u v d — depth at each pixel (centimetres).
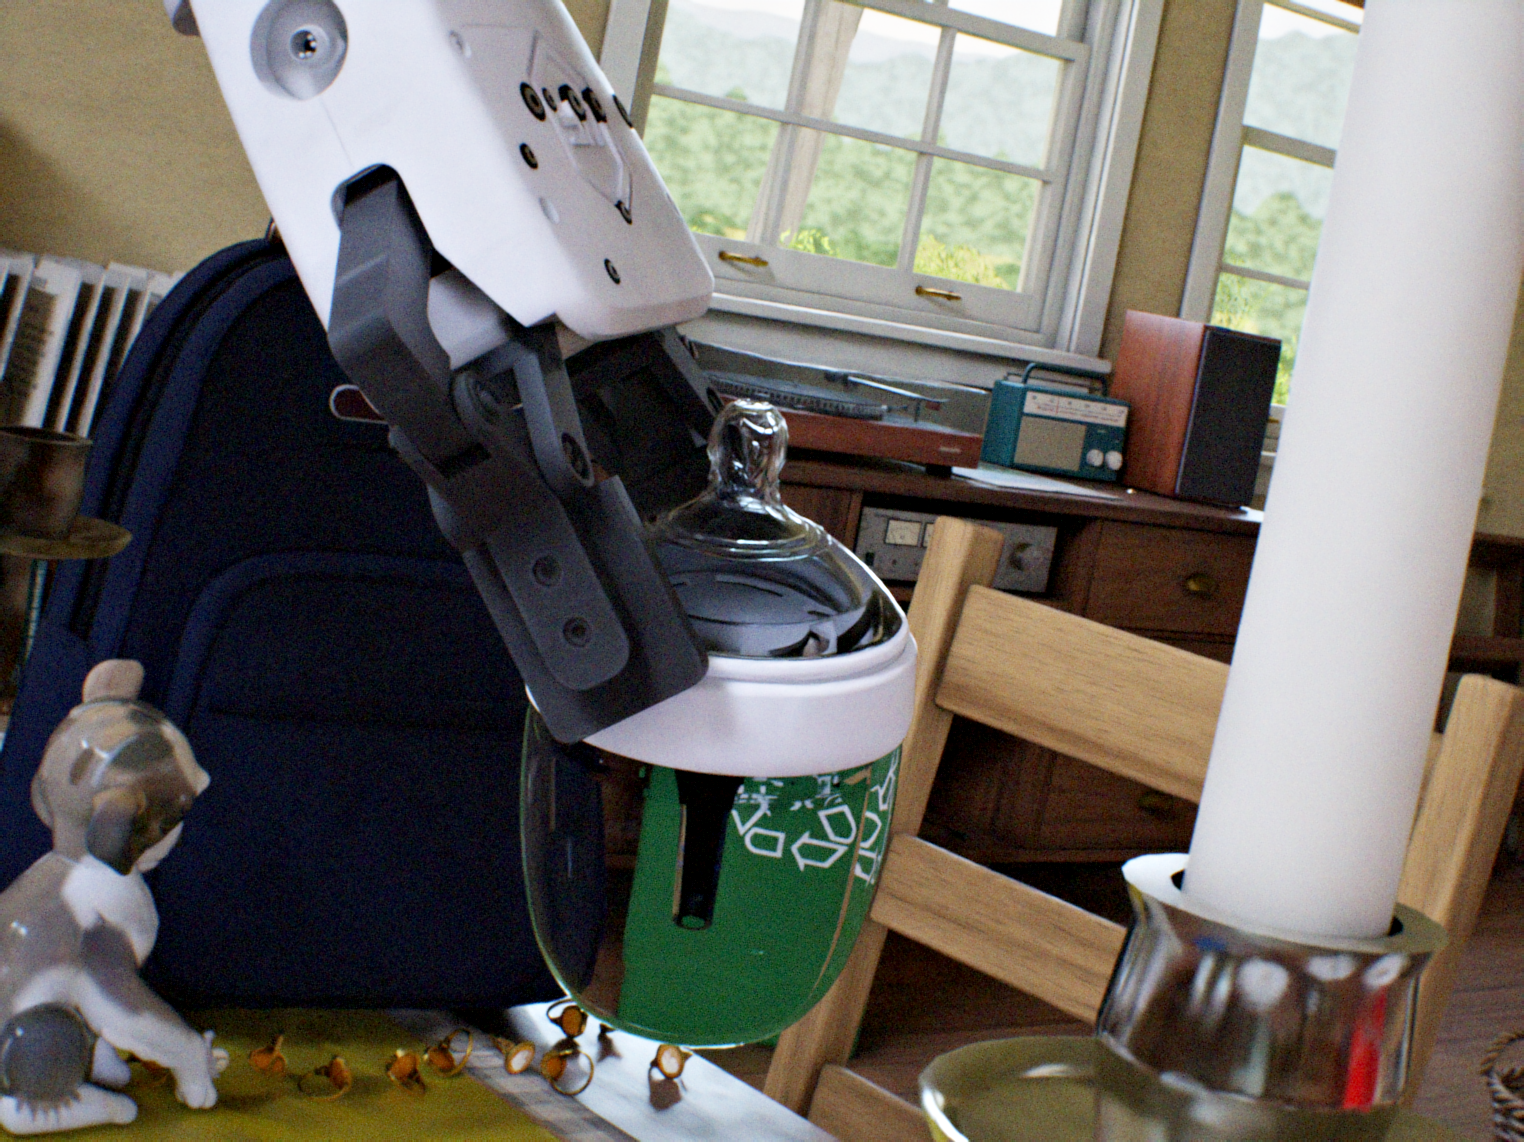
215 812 101.5
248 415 103.4
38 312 346.2
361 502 106.3
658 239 52.2
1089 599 445.4
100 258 377.7
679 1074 109.9
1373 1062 25.0
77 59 368.6
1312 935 24.8
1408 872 125.2
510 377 47.6
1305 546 24.9
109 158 375.2
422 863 106.4
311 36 47.1
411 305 44.8
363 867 104.8
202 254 387.7
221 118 384.8
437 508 46.8
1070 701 145.5
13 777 103.9
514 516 46.7
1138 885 25.7
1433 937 25.7
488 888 108.4
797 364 460.8
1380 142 24.5
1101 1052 26.0
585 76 52.8
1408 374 24.5
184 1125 93.0
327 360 104.9
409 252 45.8
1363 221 24.7
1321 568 24.8
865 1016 392.6
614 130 52.9
